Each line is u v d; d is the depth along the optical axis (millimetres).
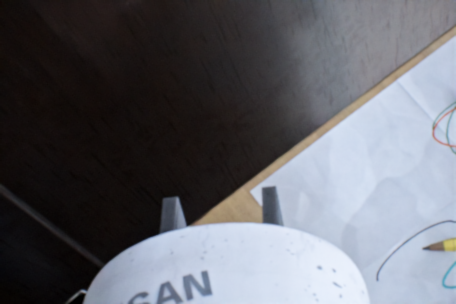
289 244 238
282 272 230
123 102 783
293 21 848
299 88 966
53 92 712
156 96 808
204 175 994
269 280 228
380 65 1044
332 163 552
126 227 980
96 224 933
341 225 539
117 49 718
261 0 787
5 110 694
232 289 225
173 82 806
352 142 554
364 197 542
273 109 968
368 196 542
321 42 914
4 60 648
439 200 534
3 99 682
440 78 557
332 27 903
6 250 838
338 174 550
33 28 640
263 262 232
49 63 681
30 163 772
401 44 1033
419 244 528
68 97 730
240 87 887
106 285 242
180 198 1004
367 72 1038
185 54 782
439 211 532
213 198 1058
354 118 559
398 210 536
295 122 1028
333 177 550
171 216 269
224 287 226
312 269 234
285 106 980
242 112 931
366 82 1058
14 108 699
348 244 535
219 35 791
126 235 996
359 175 547
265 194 270
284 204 550
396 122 554
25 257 871
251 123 963
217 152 969
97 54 708
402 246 529
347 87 1037
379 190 542
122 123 809
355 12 907
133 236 1009
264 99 937
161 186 953
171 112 845
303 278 230
